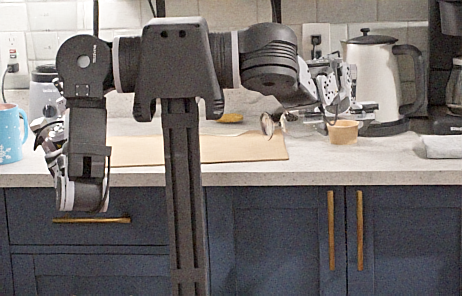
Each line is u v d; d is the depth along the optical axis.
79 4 2.596
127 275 2.153
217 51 1.645
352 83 2.297
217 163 2.112
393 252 2.071
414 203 2.032
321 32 2.508
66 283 2.185
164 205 2.103
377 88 2.280
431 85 2.390
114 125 2.550
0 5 2.625
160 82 1.642
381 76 2.278
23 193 2.139
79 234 2.145
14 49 2.622
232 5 2.545
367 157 2.107
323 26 2.504
